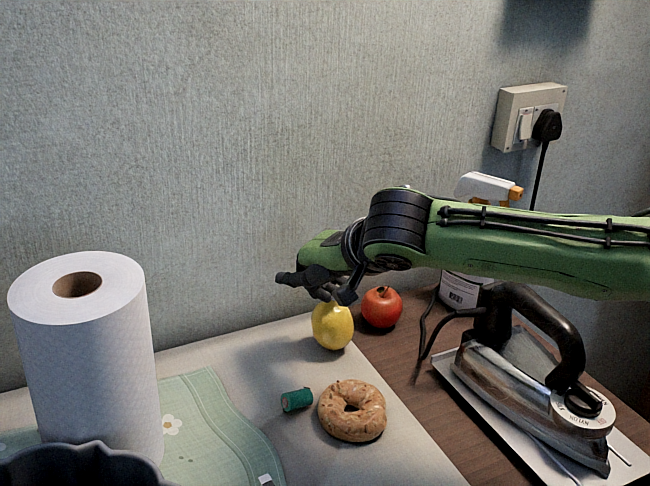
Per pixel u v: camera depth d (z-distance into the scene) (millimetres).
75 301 568
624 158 1136
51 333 542
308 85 798
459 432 754
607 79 1028
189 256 832
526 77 950
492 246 582
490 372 762
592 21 958
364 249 624
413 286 1043
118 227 770
